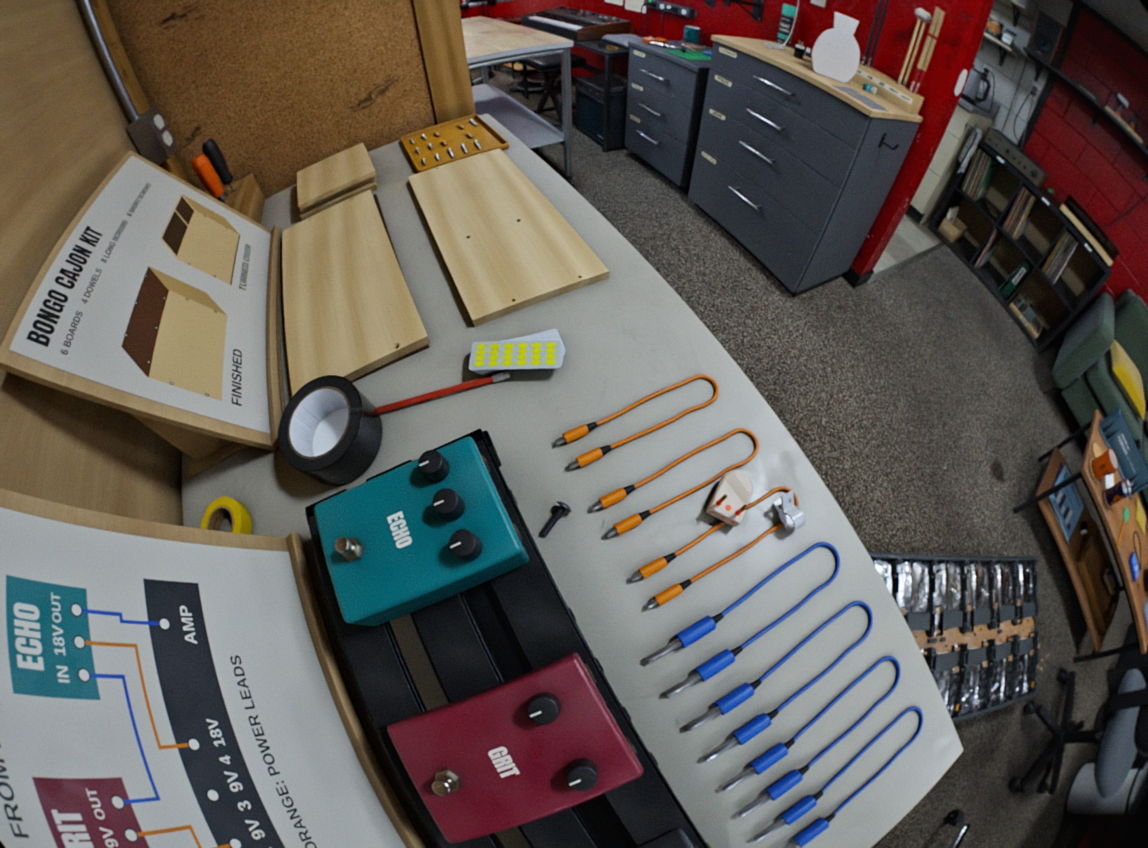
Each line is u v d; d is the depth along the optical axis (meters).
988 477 1.086
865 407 1.265
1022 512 0.990
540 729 0.184
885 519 1.065
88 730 0.081
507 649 0.254
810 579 0.312
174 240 0.362
